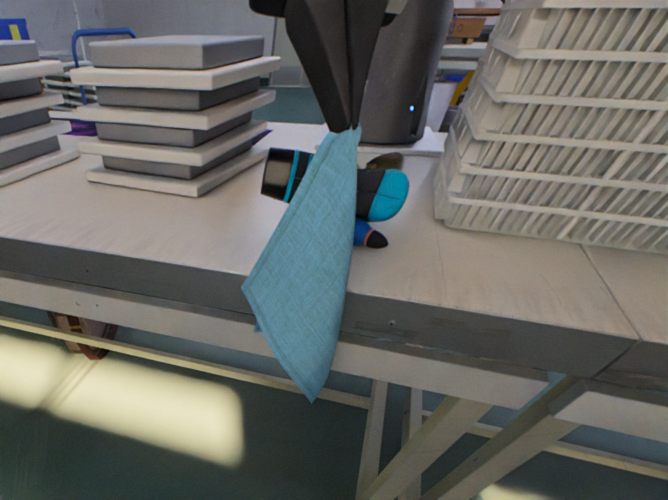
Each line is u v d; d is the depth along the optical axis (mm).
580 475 1095
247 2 6153
